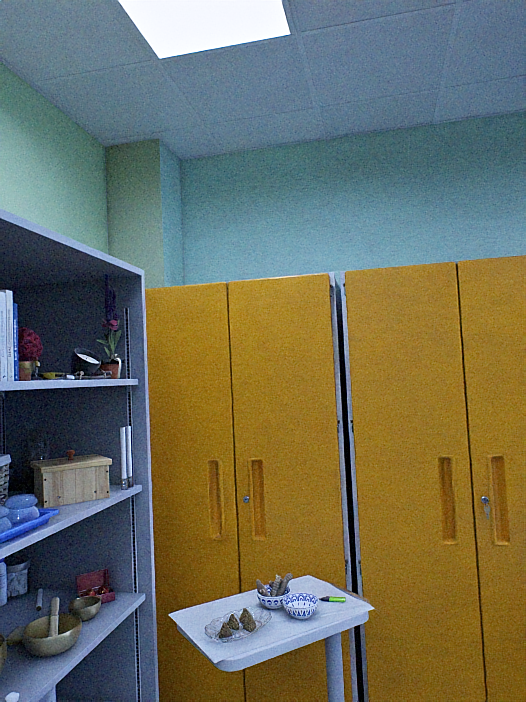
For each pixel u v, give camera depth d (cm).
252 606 178.4
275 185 307.9
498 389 208.6
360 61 229.2
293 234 304.2
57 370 191.1
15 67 221.8
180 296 239.1
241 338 232.1
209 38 207.3
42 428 191.3
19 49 210.3
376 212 294.7
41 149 240.8
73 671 184.3
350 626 166.8
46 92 241.6
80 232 268.7
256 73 234.5
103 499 160.9
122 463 174.6
